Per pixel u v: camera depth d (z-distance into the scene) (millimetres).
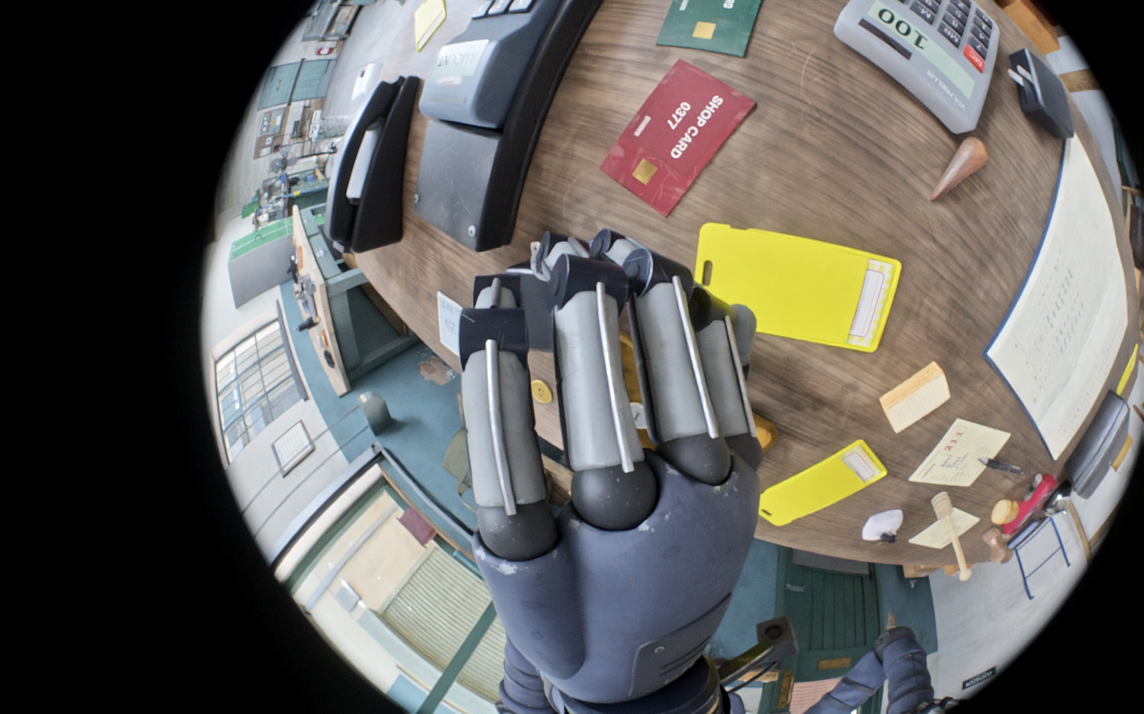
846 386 178
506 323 50
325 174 1794
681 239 172
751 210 156
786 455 209
